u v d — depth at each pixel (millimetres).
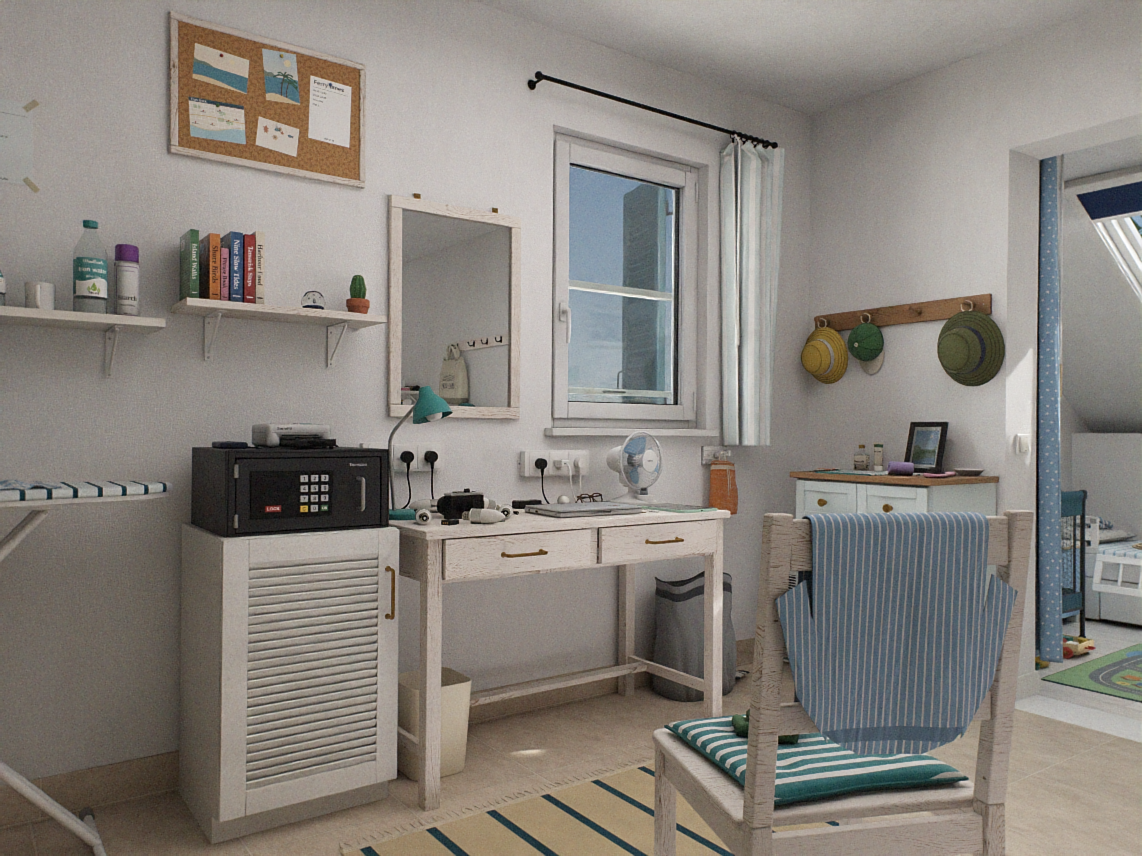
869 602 1218
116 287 2263
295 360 2620
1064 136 3138
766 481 3856
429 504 2757
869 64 3465
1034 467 3396
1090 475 5433
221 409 2497
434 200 2890
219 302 2299
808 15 3063
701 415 3659
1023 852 2114
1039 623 3501
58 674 2266
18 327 2211
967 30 3176
